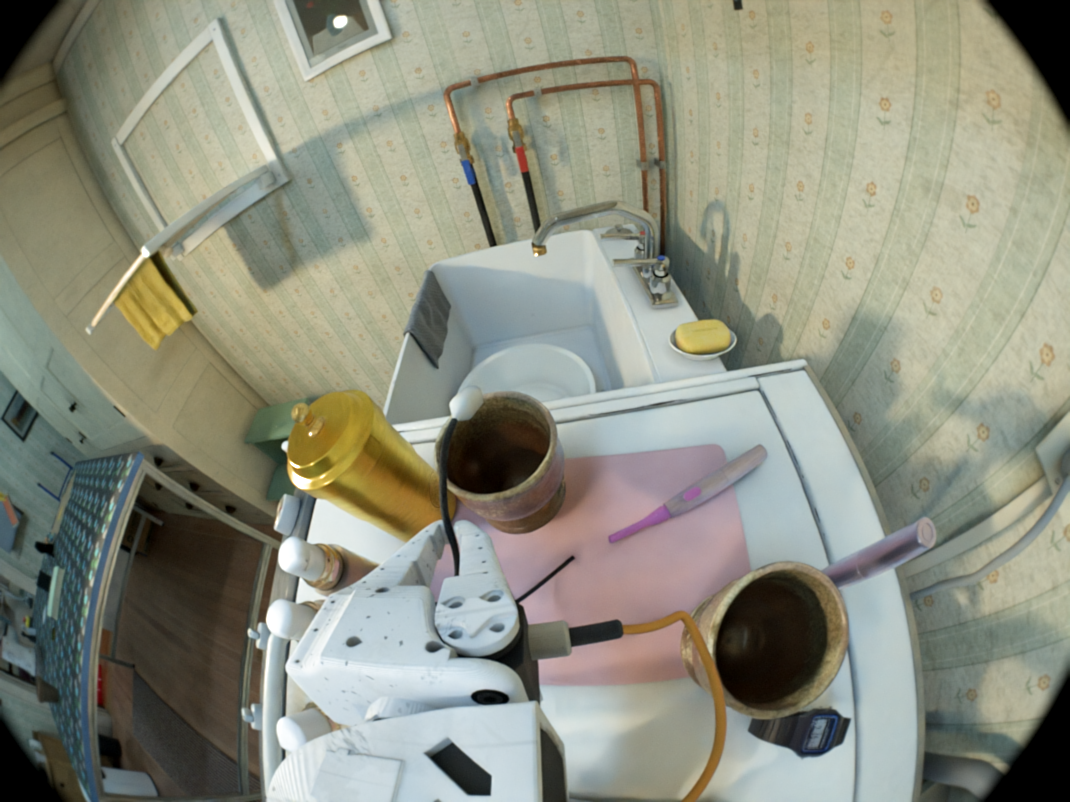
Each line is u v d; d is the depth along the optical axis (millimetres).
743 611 171
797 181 322
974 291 106
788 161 322
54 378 487
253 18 293
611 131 667
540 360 882
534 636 78
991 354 98
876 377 271
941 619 120
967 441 133
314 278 953
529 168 751
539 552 258
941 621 119
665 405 327
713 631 117
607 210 487
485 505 198
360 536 300
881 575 160
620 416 324
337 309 1060
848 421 334
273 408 1309
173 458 933
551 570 247
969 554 109
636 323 547
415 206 814
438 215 842
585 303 964
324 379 1329
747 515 235
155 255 442
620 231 744
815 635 114
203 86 383
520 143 643
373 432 199
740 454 269
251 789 505
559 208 840
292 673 57
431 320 778
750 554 215
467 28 457
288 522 337
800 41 168
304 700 195
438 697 56
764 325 533
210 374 1097
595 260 811
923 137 97
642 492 270
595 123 653
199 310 965
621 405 334
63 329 394
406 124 634
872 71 107
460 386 835
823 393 280
